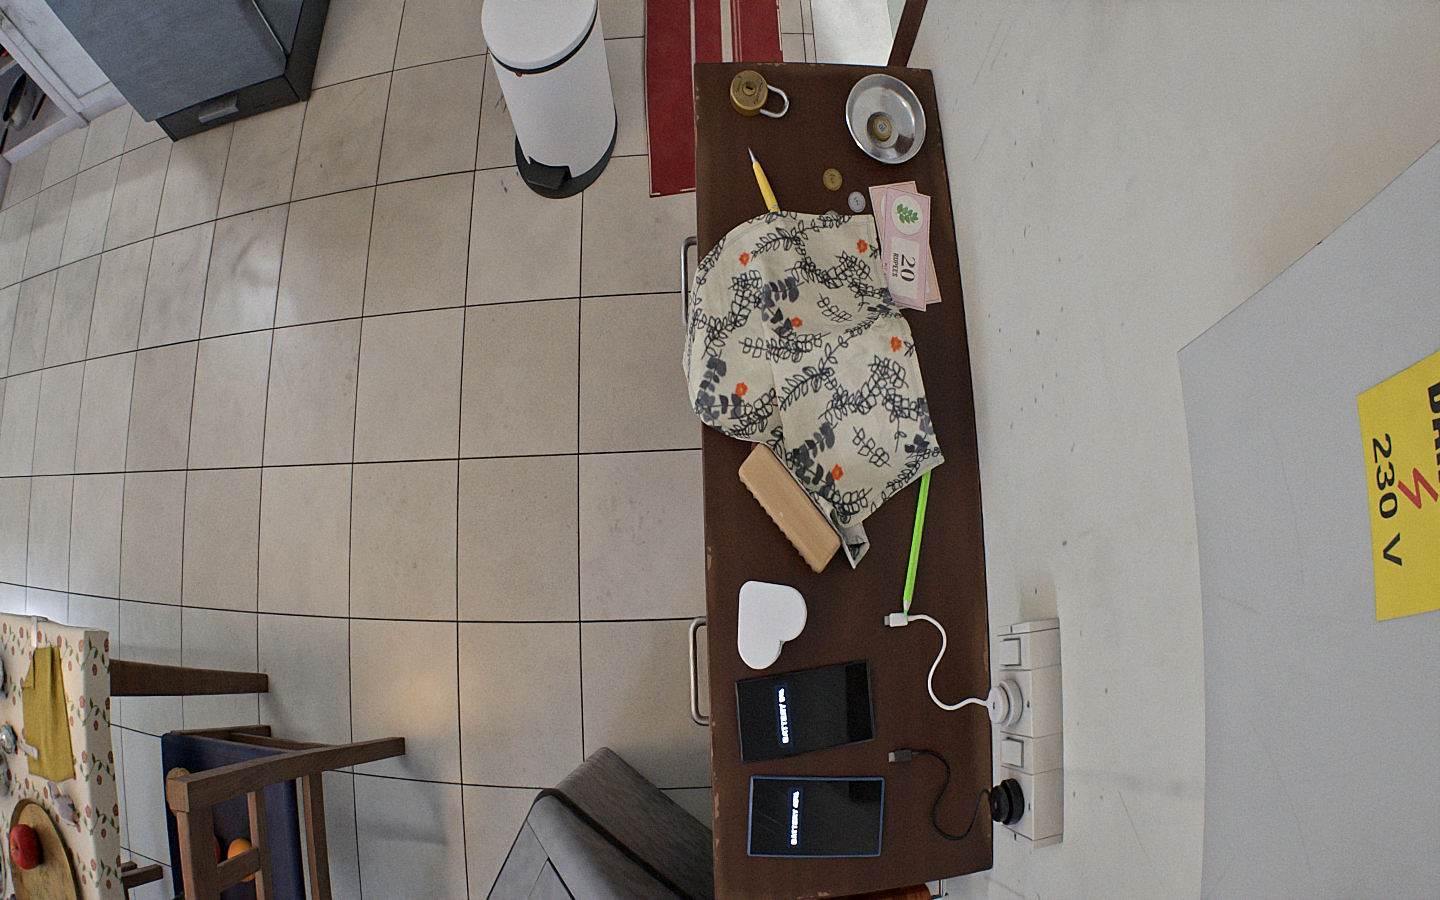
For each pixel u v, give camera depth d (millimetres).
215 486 1690
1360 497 207
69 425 1700
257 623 1637
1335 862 201
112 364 1738
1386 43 219
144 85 1537
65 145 1879
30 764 829
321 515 1689
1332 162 280
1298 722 240
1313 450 239
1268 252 349
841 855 800
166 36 1414
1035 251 702
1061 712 651
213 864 787
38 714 846
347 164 1851
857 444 848
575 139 1703
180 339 1756
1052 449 684
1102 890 543
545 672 1647
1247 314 284
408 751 1603
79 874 807
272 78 1744
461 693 1632
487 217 1827
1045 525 702
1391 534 188
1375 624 195
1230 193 382
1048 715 651
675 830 1350
